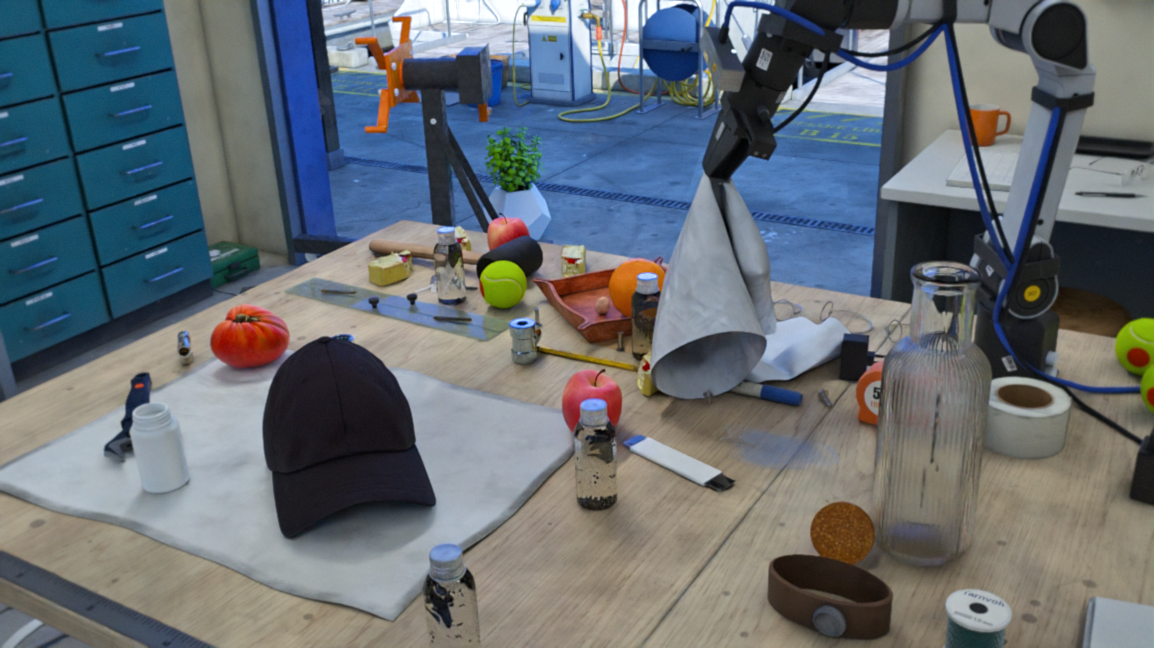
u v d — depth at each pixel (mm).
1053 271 1224
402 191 5265
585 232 4619
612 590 975
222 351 1379
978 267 1297
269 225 4476
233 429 1272
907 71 2940
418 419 1276
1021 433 1139
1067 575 970
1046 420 1130
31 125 3340
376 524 1081
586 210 4890
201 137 4346
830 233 4491
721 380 1304
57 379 1414
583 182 5287
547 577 996
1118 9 2644
